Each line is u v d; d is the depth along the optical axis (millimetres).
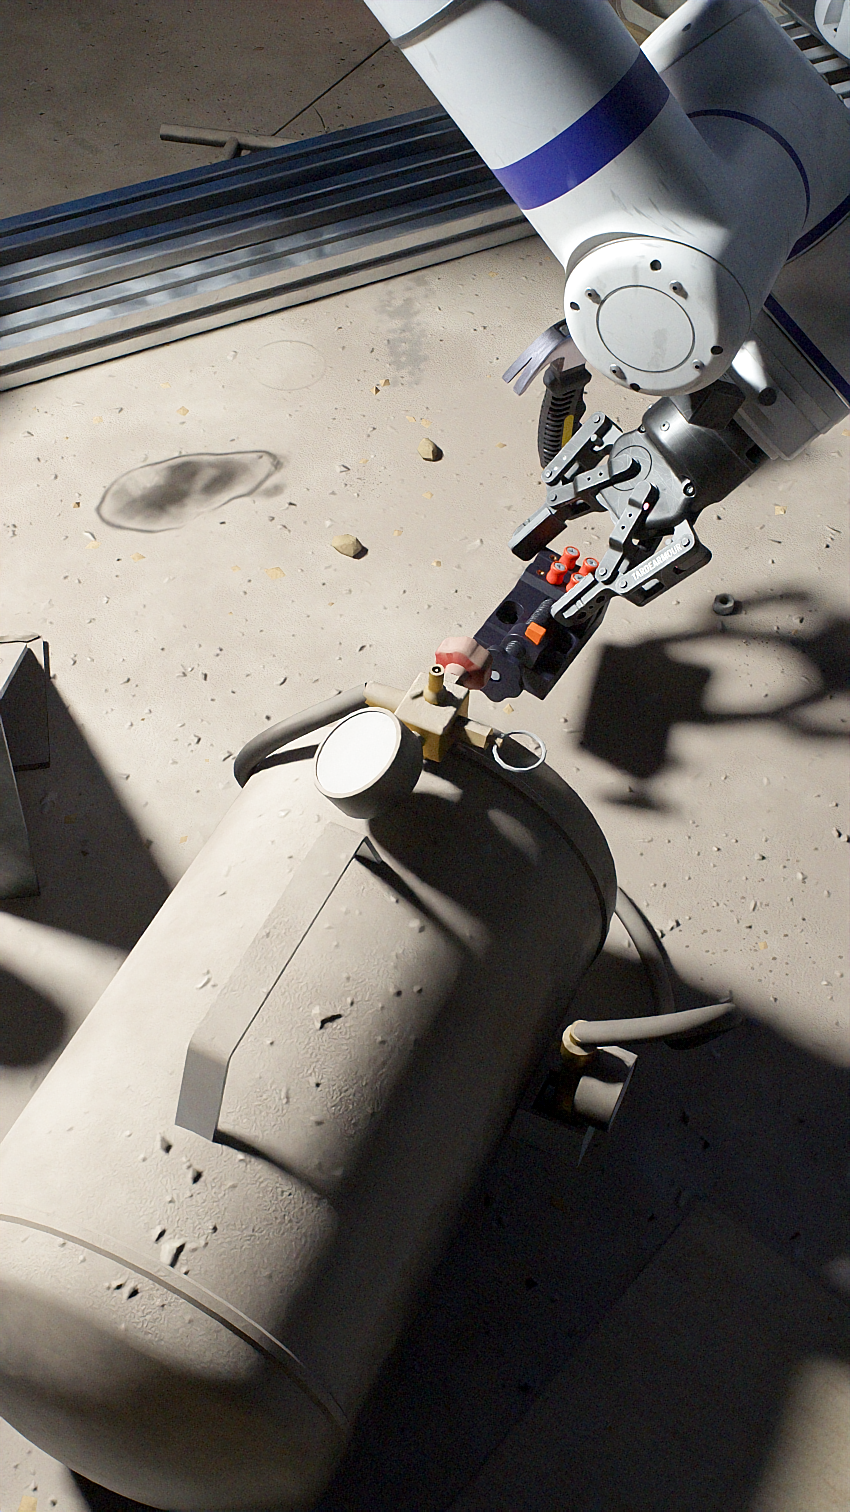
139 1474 799
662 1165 1047
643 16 2826
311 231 1518
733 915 1156
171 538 1347
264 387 1455
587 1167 1045
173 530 1352
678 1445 947
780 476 1411
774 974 1130
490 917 905
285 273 1489
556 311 1528
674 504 1149
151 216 1535
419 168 1587
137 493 1375
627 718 1254
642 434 1180
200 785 1206
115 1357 757
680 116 945
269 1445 771
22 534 1344
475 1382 965
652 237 937
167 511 1363
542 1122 942
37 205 3057
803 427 1121
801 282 1087
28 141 3172
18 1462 931
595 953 1013
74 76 3304
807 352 1092
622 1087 898
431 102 3290
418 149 1618
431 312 1521
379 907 881
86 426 1419
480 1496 927
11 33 3387
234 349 1483
